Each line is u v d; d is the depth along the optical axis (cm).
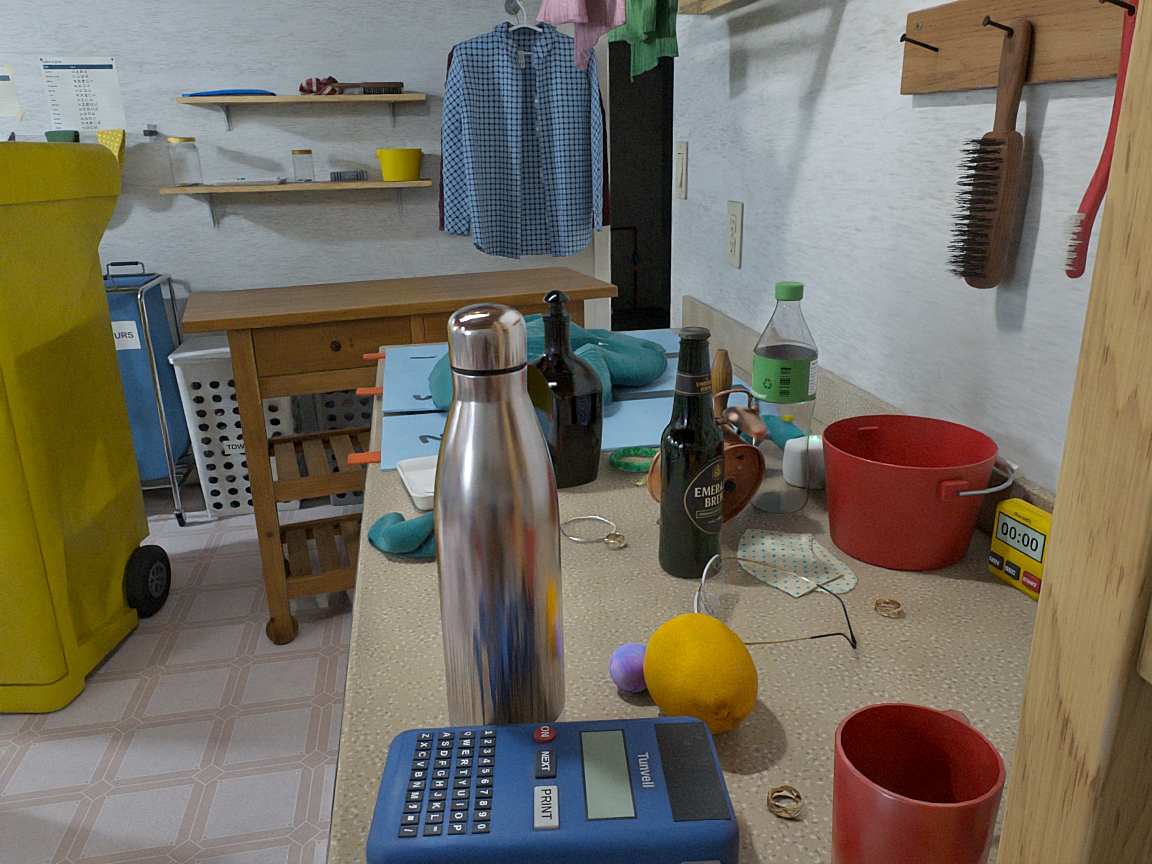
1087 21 72.6
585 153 310.8
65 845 173.6
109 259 324.7
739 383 143.8
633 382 139.9
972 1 86.6
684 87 180.6
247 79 314.6
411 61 322.5
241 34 310.0
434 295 233.2
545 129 306.1
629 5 140.6
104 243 322.7
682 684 58.5
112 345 241.2
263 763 194.8
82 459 227.1
